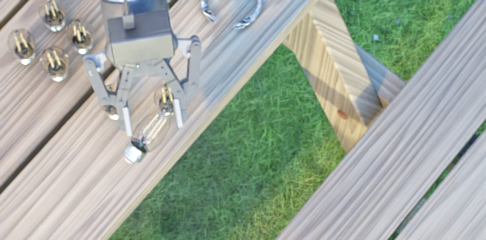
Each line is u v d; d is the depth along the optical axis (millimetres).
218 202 2531
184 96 1645
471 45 2149
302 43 2073
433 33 2637
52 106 1794
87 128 1785
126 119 1643
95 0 1840
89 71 1613
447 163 2090
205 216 2522
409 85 2127
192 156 2557
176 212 2524
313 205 2067
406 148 2096
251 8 1838
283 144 2566
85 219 1748
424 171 2086
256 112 2583
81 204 1754
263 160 2556
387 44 2629
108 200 1756
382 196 2073
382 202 2070
